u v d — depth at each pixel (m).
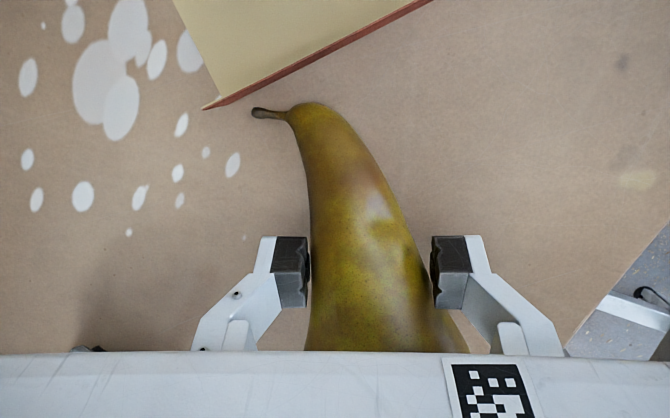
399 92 0.166
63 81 0.181
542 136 0.164
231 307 0.126
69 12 0.173
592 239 0.172
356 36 0.150
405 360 0.104
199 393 0.100
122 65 0.176
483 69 0.160
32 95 0.184
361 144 0.156
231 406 0.098
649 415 0.093
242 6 0.163
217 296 0.200
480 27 0.157
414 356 0.105
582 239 0.173
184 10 0.166
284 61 0.167
